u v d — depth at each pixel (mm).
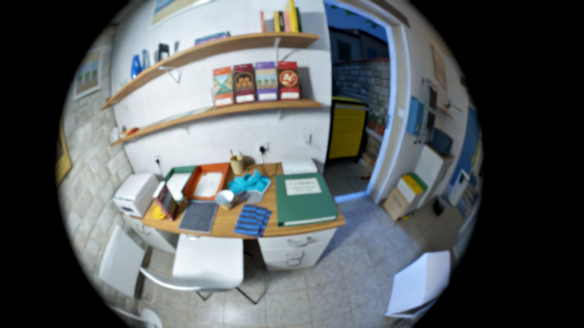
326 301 644
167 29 400
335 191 1714
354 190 1681
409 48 398
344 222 528
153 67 401
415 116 692
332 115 1655
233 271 604
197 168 905
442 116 687
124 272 394
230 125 844
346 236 1146
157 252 974
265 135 893
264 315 601
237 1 381
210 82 686
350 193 1644
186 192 723
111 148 647
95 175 436
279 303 694
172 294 621
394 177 1183
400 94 794
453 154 625
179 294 648
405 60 528
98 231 331
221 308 628
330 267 911
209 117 804
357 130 1819
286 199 636
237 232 533
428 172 883
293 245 583
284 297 738
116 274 283
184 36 477
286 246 653
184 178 871
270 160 993
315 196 635
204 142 892
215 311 592
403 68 608
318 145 945
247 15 460
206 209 637
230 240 781
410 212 1071
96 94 306
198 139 877
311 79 706
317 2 380
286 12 380
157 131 807
